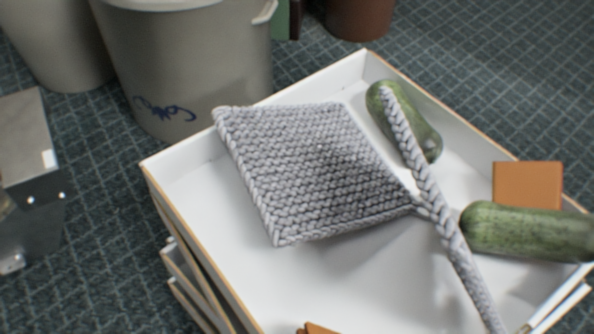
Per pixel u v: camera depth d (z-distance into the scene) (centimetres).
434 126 61.1
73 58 91.3
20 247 71.8
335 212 48.6
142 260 75.5
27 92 73.0
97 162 87.8
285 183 48.9
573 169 88.7
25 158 64.8
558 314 47.6
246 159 49.4
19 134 67.6
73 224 79.5
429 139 55.0
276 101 59.0
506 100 100.0
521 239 45.1
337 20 108.7
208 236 52.2
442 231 29.6
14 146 66.1
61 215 71.0
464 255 28.9
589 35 115.2
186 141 53.8
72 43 88.6
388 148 60.7
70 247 76.8
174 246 58.2
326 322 46.4
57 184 65.9
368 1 102.3
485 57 108.9
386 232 52.9
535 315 41.7
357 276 49.5
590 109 98.9
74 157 88.5
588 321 70.4
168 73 75.0
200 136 54.3
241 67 79.2
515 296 48.5
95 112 95.8
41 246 73.9
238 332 51.3
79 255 75.9
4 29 86.7
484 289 32.2
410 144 36.1
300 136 55.0
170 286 68.6
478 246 47.8
